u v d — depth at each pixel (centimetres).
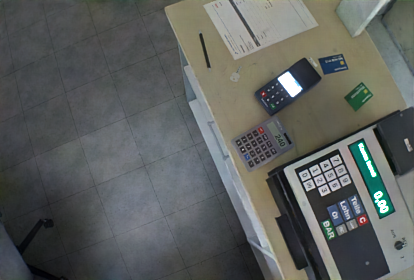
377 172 69.1
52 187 179.2
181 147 185.2
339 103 92.1
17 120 188.0
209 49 95.4
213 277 169.4
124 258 171.1
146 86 193.2
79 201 177.7
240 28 97.0
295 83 88.7
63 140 185.5
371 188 69.0
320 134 90.0
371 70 94.7
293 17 98.2
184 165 182.9
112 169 182.0
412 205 67.1
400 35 191.0
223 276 169.5
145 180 180.9
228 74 93.7
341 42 96.7
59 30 202.0
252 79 93.4
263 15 98.2
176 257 171.7
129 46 199.1
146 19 203.5
